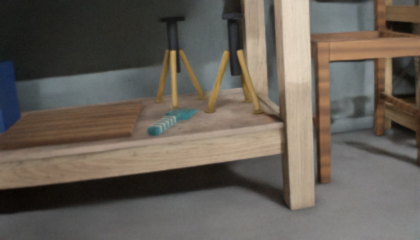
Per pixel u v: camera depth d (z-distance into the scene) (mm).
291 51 988
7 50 1238
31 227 972
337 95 1707
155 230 993
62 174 888
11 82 1105
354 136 1688
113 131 946
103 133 932
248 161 1453
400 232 958
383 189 1194
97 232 972
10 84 1094
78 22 1310
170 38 1219
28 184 862
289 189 1075
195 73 1493
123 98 1423
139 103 1236
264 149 1048
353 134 1714
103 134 930
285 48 981
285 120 1034
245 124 1031
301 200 1092
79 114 1124
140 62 1416
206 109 1173
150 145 947
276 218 1051
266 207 1112
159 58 1436
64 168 887
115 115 1099
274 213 1078
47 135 924
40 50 1283
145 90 1444
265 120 1061
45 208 1086
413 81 1819
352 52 1179
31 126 1009
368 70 1729
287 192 1099
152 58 1428
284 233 978
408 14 1478
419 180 1242
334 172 1334
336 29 1639
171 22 1207
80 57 1339
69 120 1060
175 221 1039
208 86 1520
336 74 1684
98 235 958
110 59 1377
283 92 1023
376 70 1619
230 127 1009
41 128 987
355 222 1017
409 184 1218
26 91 1294
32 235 933
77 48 1328
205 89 1519
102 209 1097
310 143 1062
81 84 1360
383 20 1565
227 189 1230
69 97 1354
